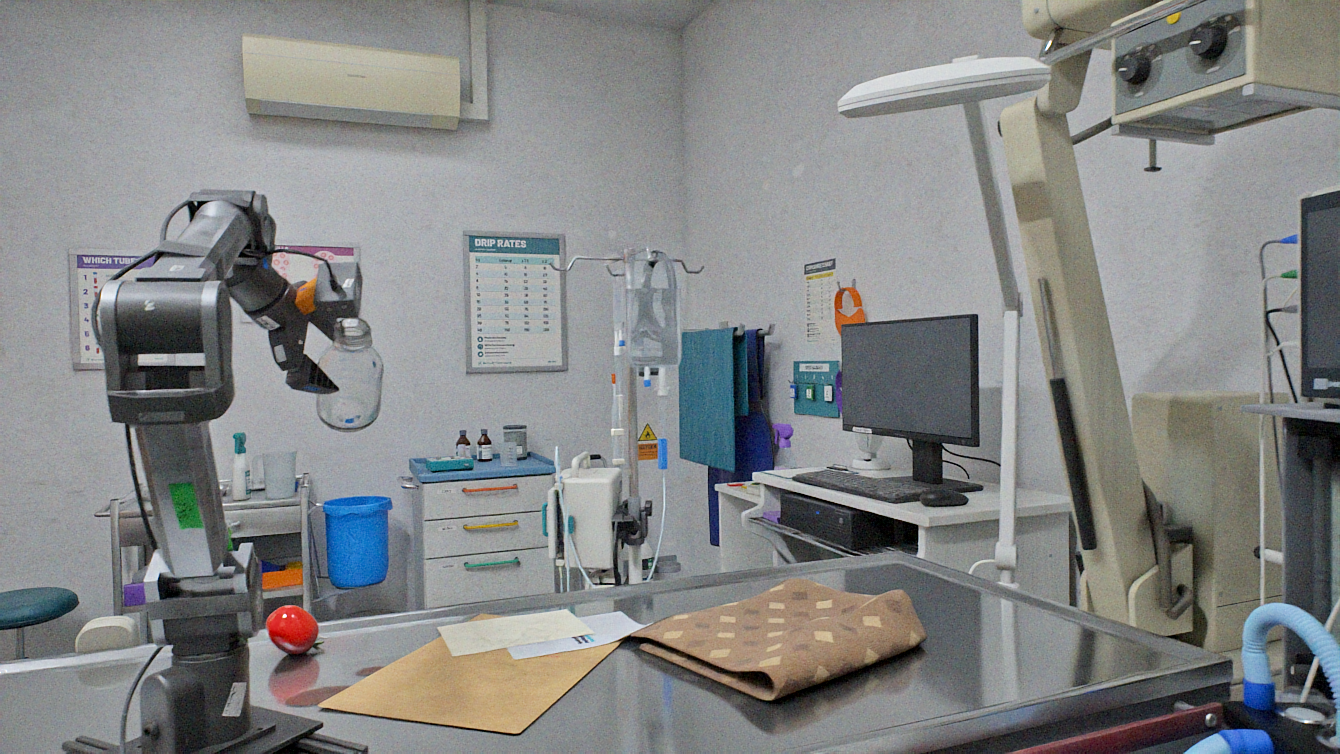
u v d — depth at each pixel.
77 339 3.233
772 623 1.122
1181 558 1.361
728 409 3.240
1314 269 0.955
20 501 3.182
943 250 2.448
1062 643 1.090
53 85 3.202
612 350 4.047
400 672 1.026
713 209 3.874
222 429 3.431
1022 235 1.331
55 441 3.221
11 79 3.153
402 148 3.676
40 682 1.021
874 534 2.066
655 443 4.135
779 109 3.296
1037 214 1.295
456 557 3.335
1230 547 1.370
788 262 3.263
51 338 3.211
